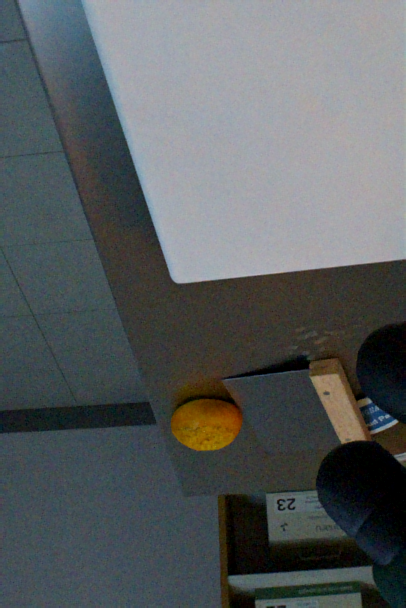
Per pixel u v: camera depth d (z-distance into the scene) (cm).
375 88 47.8
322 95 48.1
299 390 82.1
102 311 226.1
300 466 100.0
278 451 91.9
